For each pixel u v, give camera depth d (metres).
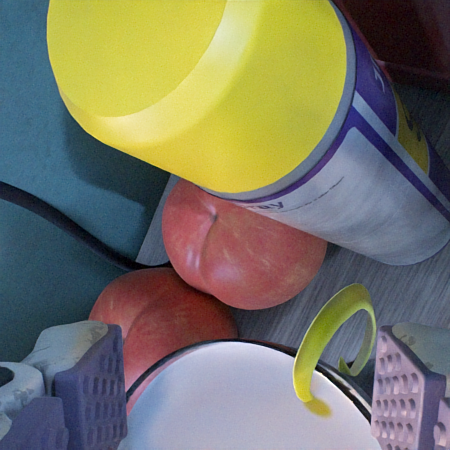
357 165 0.144
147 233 0.362
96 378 0.084
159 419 0.183
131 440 0.188
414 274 0.277
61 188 0.312
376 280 0.286
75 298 0.360
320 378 0.156
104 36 0.103
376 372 0.101
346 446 0.152
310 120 0.118
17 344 0.339
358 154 0.141
